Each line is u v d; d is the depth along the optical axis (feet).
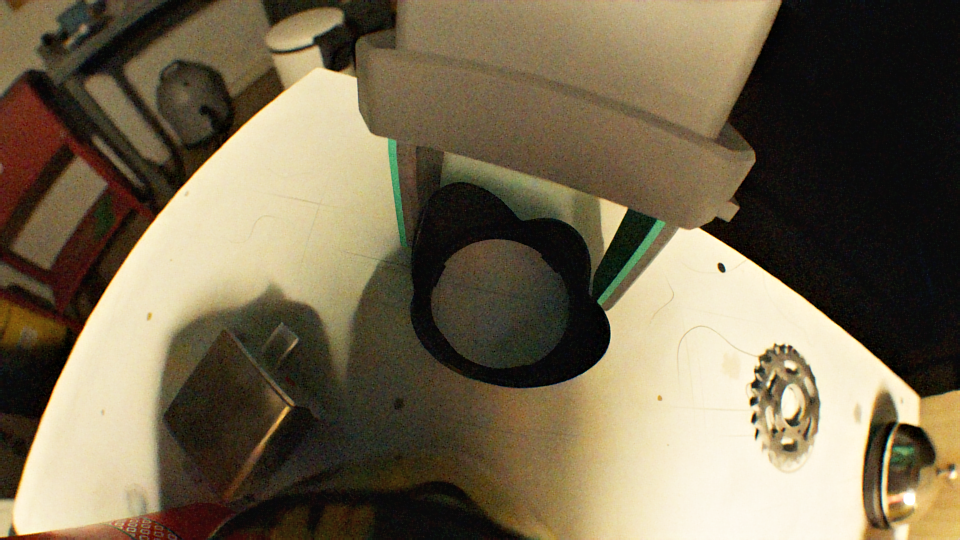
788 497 0.338
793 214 4.934
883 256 5.023
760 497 0.343
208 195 0.500
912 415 0.392
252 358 0.304
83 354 0.319
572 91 0.201
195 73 3.341
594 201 0.562
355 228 0.495
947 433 0.267
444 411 0.391
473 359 0.425
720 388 0.428
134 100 3.029
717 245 0.551
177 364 0.361
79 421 0.264
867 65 7.105
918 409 0.398
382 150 0.572
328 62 2.913
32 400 1.801
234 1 3.723
